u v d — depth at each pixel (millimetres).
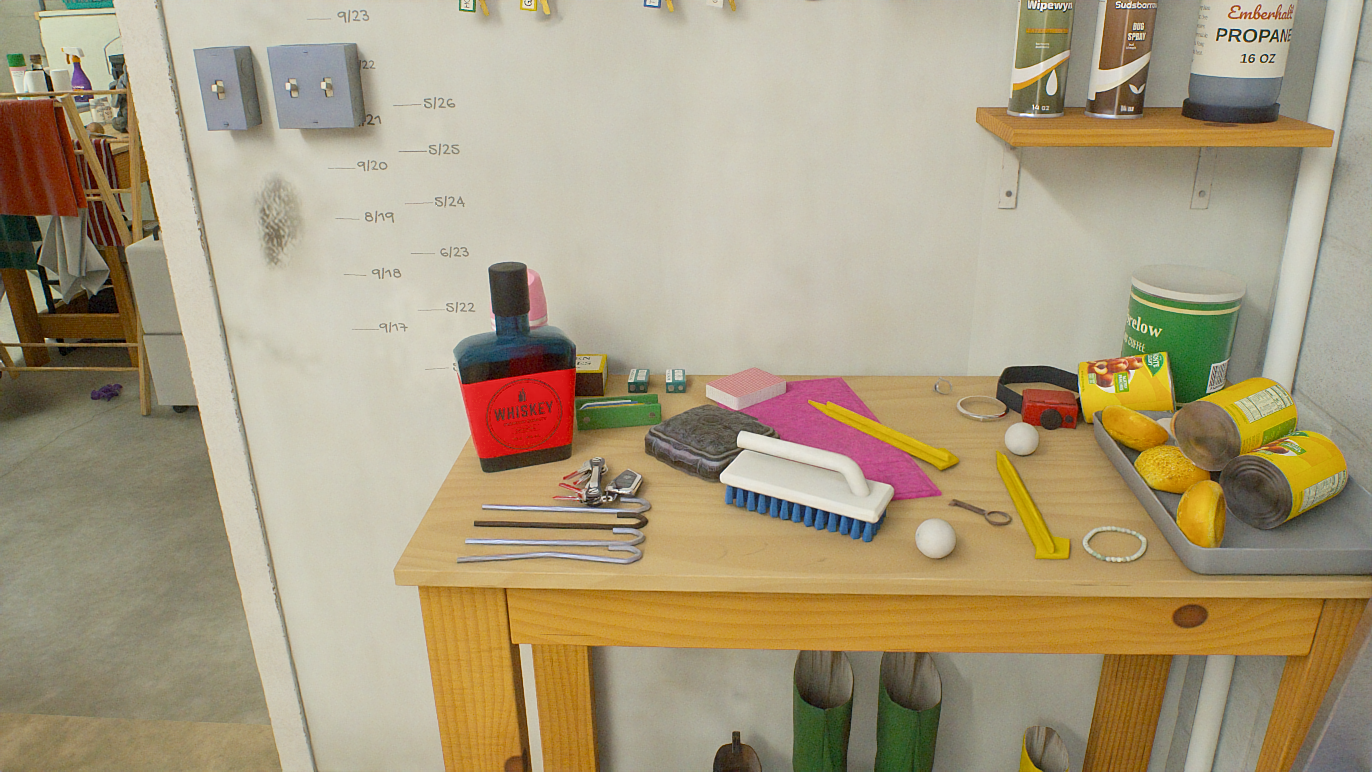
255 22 1267
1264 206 1283
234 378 1465
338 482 1523
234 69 1245
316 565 1585
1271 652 971
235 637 2160
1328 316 1187
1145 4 1098
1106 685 1525
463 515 1048
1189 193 1282
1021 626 975
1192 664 1544
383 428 1483
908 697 1527
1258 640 967
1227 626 962
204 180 1352
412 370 1443
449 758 1082
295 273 1396
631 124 1291
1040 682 1591
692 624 996
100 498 2752
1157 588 914
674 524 1024
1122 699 1523
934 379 1366
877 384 1354
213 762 1811
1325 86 1133
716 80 1264
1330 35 1118
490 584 955
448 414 1467
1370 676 861
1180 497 1043
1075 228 1309
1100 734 1552
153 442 3083
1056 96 1153
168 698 1976
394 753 1728
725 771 1592
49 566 2431
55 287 4244
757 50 1247
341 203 1354
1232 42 1085
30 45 4873
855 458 1143
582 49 1258
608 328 1401
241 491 1526
